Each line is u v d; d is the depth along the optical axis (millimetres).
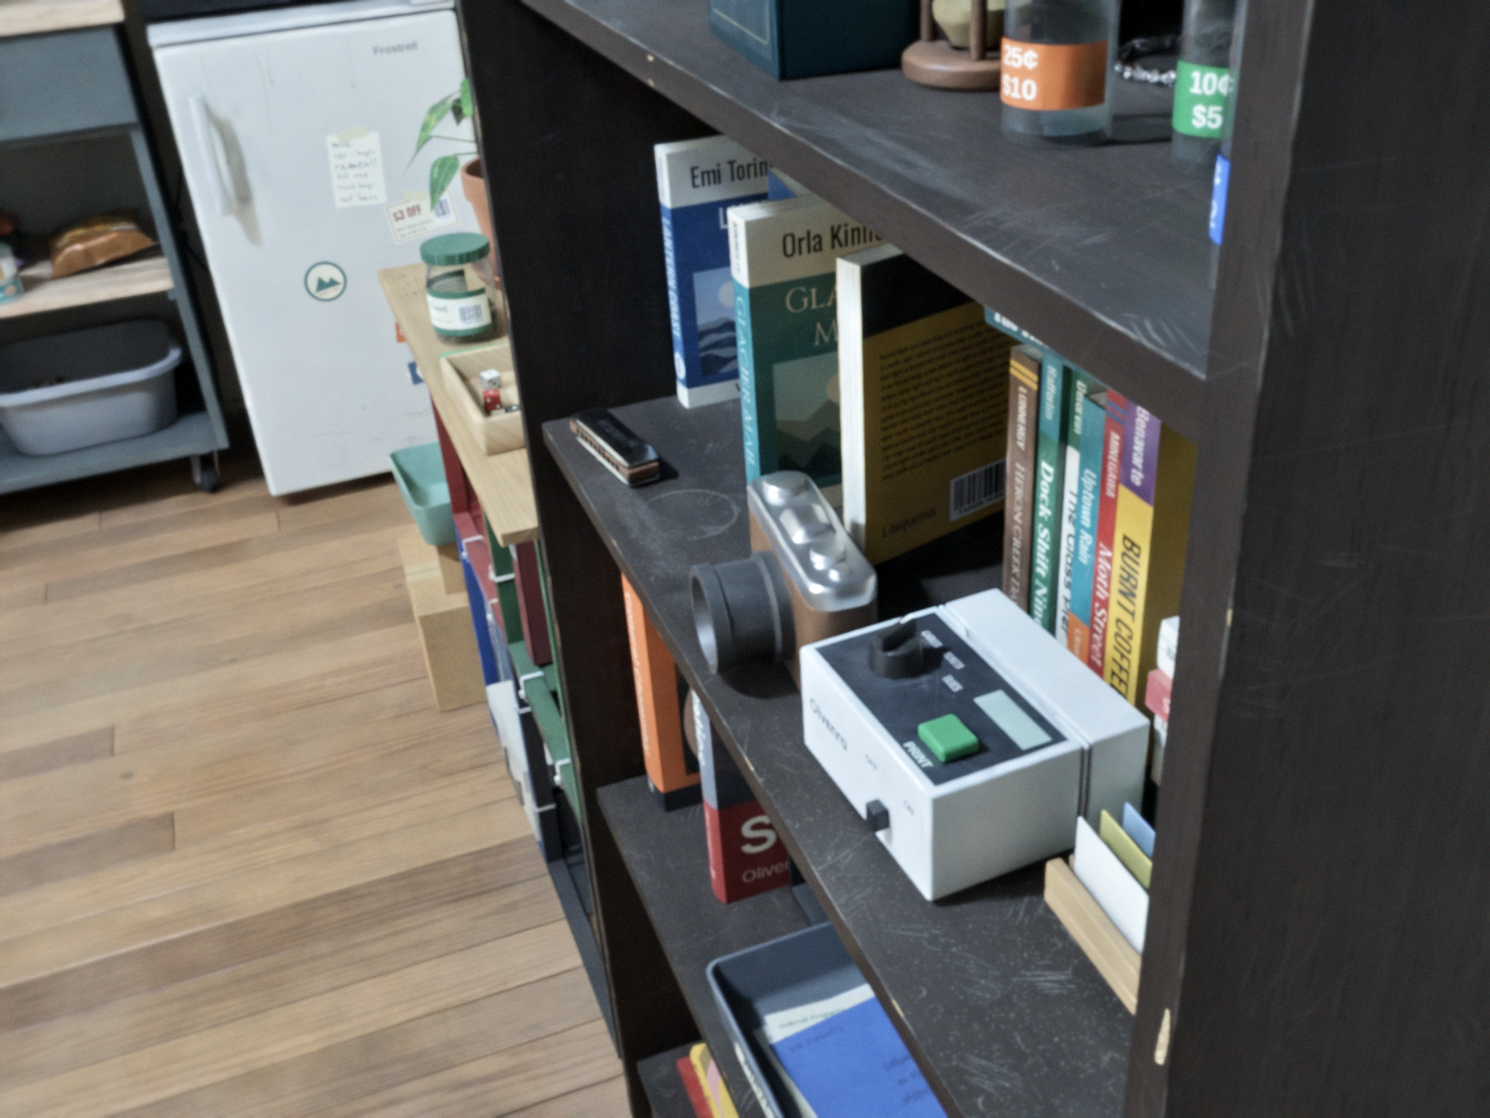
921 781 596
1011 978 583
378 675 2192
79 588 2472
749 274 830
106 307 2870
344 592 2408
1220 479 267
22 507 2749
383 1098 1517
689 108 556
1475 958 368
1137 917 560
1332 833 320
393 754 2022
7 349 2738
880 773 630
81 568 2532
